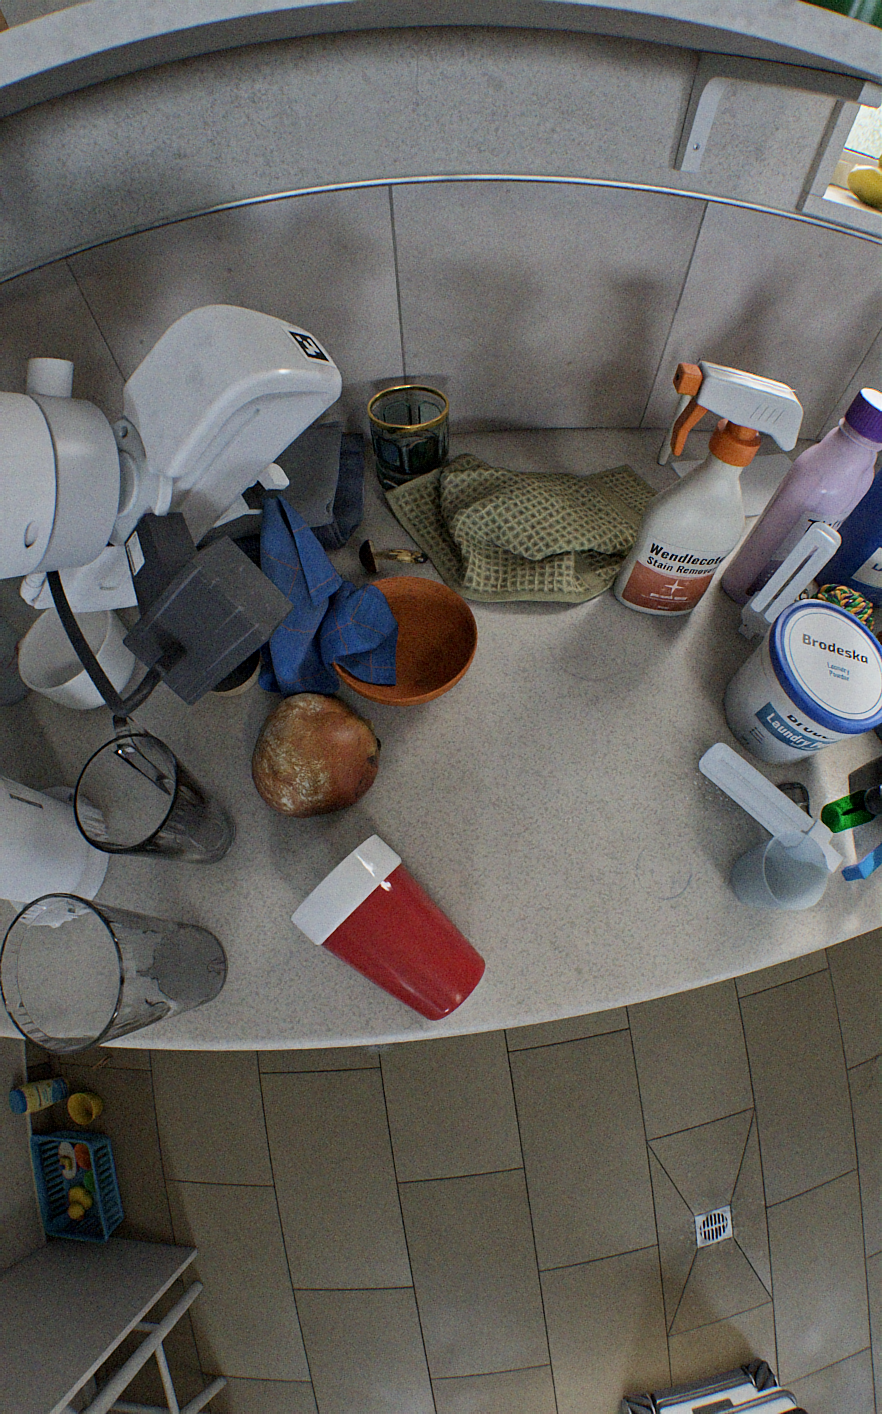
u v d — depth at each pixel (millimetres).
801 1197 874
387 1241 899
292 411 205
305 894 380
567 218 343
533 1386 717
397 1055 1087
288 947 364
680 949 356
